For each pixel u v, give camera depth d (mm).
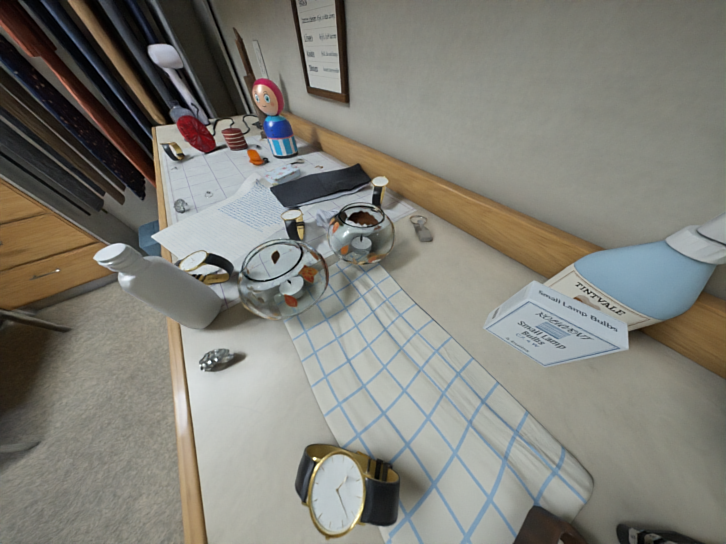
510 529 138
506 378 212
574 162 240
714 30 149
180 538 653
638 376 214
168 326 253
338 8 380
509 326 217
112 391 934
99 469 760
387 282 299
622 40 179
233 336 244
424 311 266
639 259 165
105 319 1184
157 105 982
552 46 211
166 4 1034
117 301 1269
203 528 147
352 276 306
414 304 273
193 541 142
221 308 270
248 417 190
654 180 201
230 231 383
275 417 190
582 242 262
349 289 290
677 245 148
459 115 315
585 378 212
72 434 830
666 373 216
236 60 1021
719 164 171
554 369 218
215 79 1303
